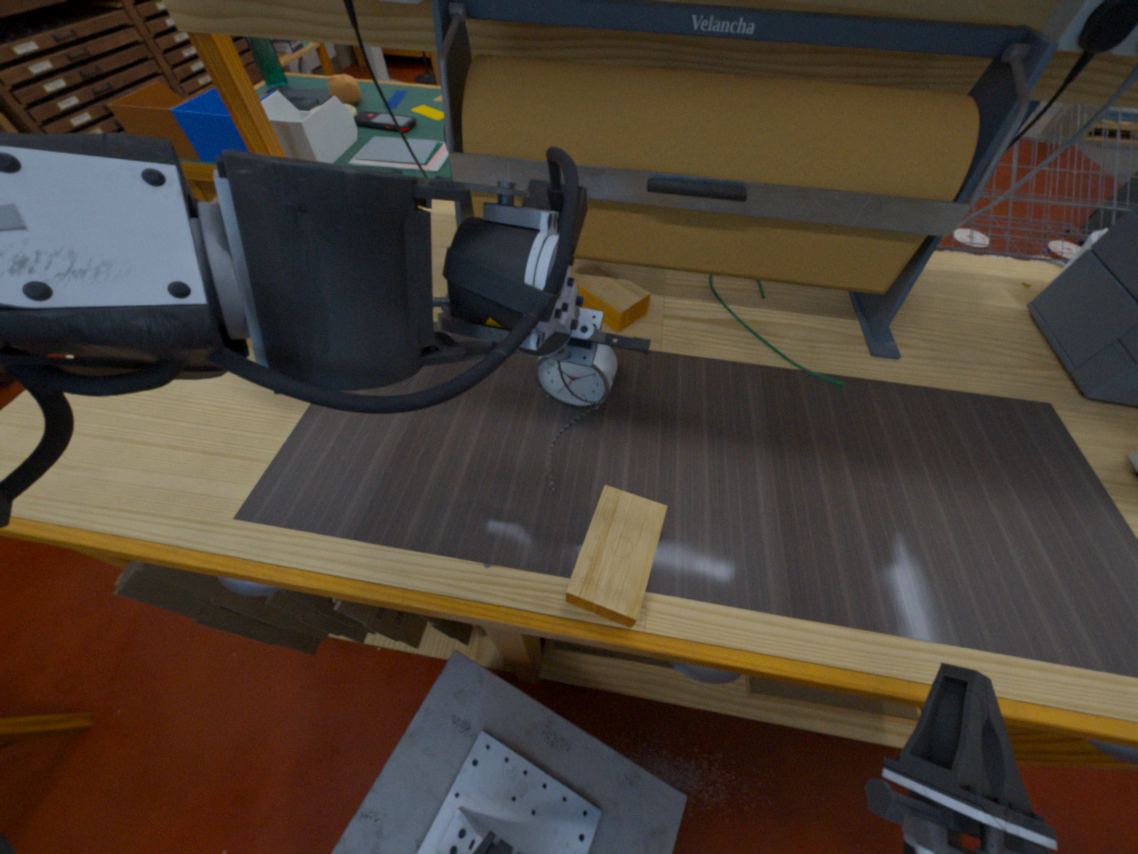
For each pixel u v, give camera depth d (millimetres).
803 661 415
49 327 124
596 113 521
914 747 250
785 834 1000
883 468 542
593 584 410
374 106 1210
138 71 1978
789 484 525
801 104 503
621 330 681
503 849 596
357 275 175
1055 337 672
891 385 626
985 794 234
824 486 525
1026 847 259
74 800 1005
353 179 158
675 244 607
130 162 132
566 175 218
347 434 553
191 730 1088
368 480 515
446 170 992
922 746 254
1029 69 463
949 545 484
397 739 1087
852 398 609
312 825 990
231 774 1039
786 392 613
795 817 1018
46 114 1698
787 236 573
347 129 1037
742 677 1064
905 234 547
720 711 1021
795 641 423
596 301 674
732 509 504
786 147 507
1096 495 526
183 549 462
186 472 517
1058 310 673
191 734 1083
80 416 561
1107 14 482
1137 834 1014
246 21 678
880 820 1018
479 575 453
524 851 629
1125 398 597
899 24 481
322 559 459
